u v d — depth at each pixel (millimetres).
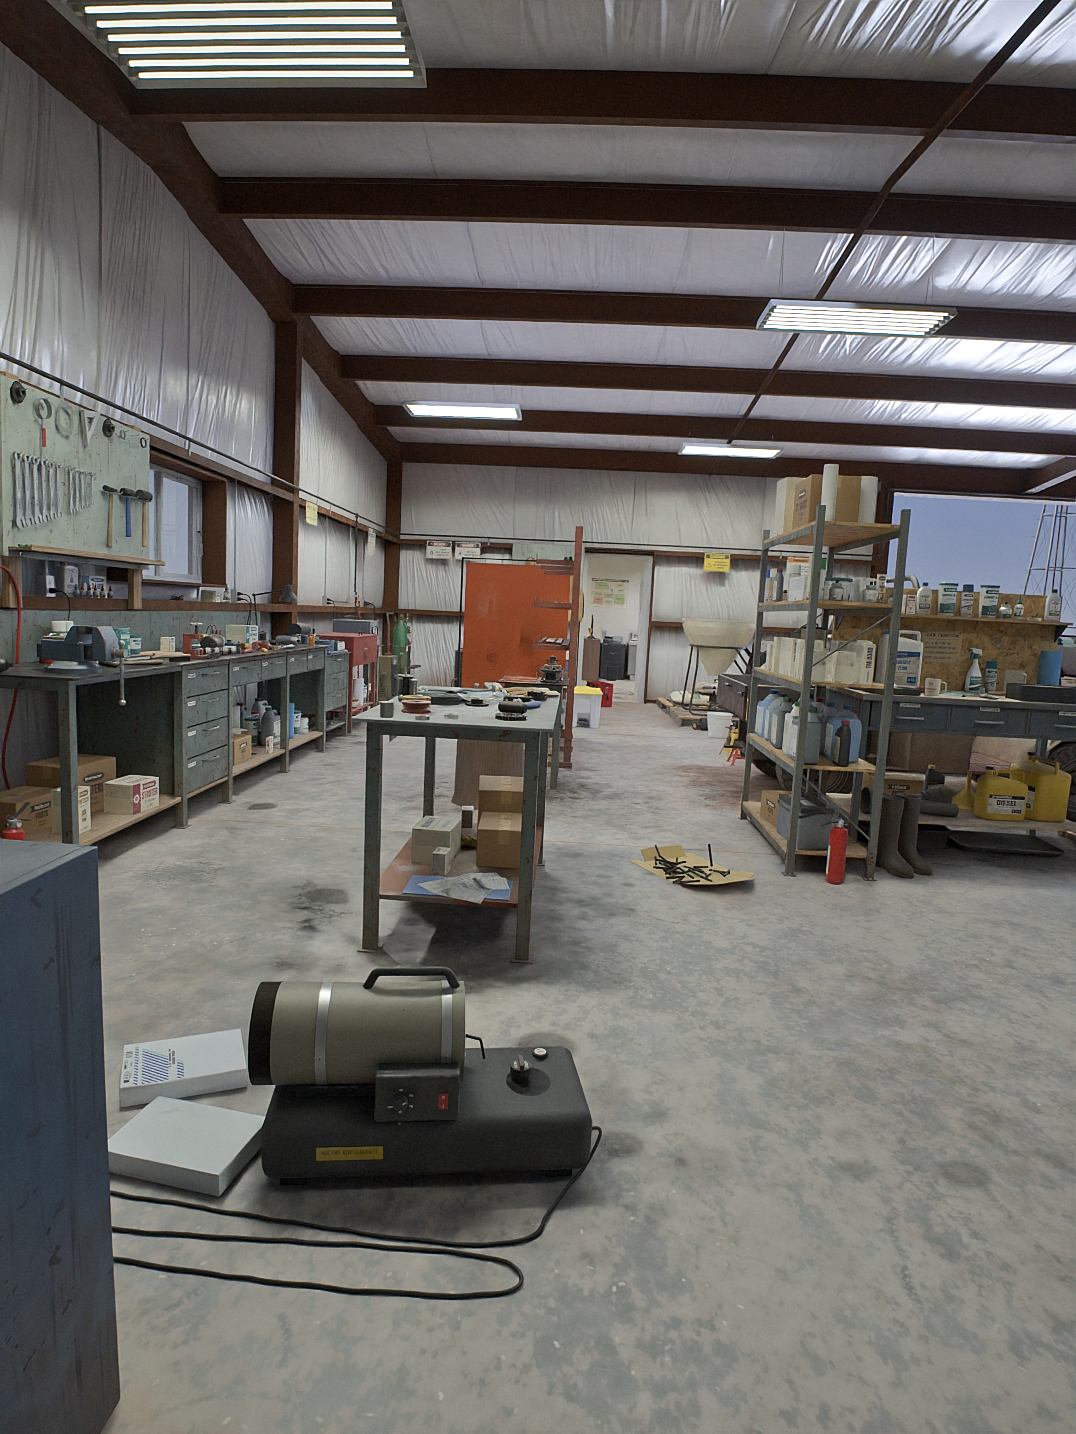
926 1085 2239
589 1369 1334
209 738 4697
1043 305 6737
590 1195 1755
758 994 2762
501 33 3903
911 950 3199
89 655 3516
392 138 5112
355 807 5064
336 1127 1715
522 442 11269
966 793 4962
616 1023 2521
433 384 9238
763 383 8208
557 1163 1781
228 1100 2026
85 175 4443
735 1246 1623
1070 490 11372
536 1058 2004
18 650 3800
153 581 5106
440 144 5142
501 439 11176
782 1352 1380
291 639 6595
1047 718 4454
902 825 4315
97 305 4653
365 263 6635
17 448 3694
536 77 4339
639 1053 2351
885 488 11511
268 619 7643
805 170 5187
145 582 5220
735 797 5887
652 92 4317
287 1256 1542
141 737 4416
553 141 5065
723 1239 1641
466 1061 1975
